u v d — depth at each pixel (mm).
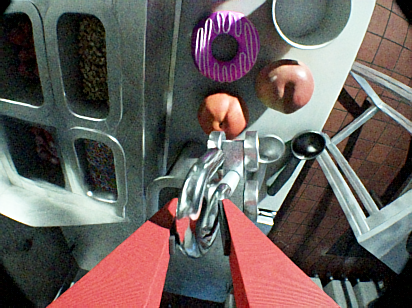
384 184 1494
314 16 275
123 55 241
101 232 615
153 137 353
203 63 303
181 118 395
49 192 407
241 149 146
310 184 1582
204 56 299
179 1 304
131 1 209
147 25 224
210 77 314
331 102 341
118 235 608
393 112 945
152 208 314
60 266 724
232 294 2475
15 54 318
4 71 307
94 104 320
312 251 2042
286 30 291
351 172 981
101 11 215
